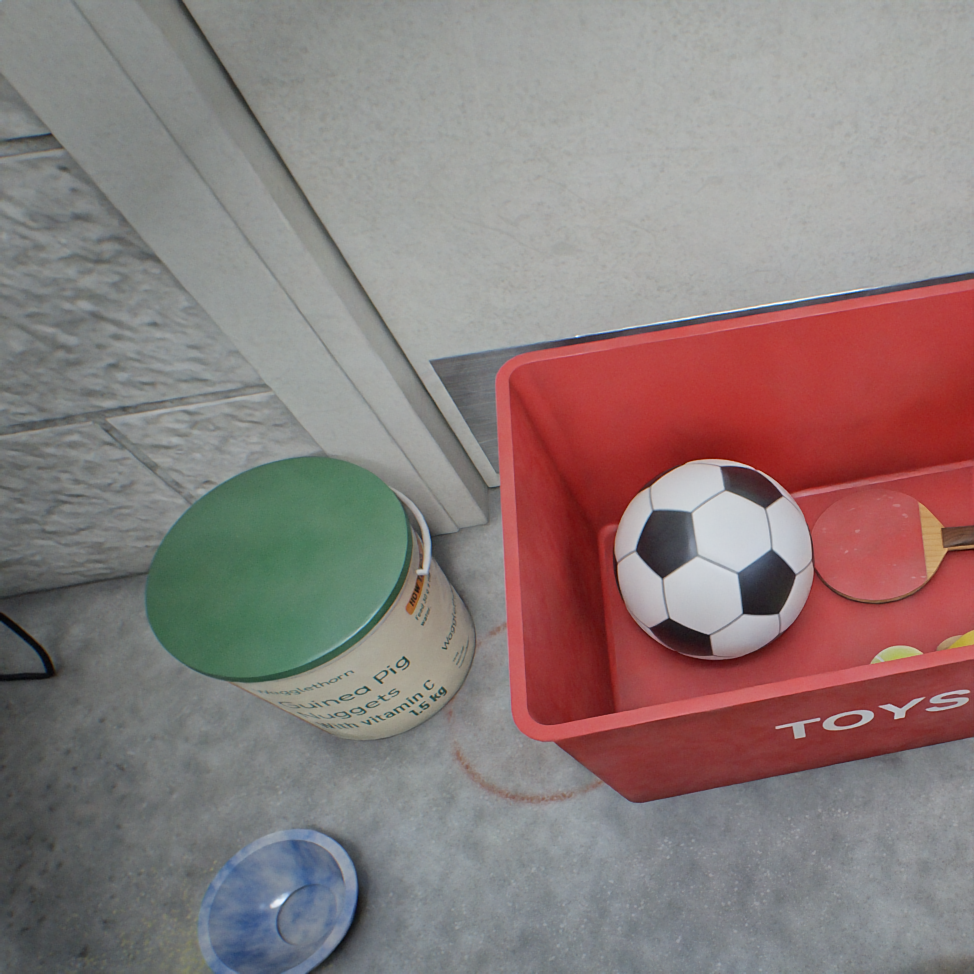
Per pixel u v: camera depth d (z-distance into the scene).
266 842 0.776
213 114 0.561
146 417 0.773
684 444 0.883
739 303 0.829
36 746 0.877
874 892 0.801
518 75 0.615
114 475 0.824
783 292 0.828
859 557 0.932
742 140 0.689
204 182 0.594
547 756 0.862
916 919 0.791
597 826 0.832
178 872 0.822
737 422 0.871
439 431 0.870
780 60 0.641
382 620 0.732
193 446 0.812
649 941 0.787
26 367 0.706
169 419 0.779
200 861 0.826
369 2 0.560
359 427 0.810
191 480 0.848
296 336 0.712
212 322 0.704
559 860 0.819
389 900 0.807
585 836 0.828
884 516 0.952
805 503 0.976
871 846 0.819
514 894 0.807
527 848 0.825
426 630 0.801
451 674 0.867
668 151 0.685
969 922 0.789
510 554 0.678
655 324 0.830
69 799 0.854
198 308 0.691
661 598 0.764
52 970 0.787
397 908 0.804
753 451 0.911
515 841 0.828
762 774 0.828
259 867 0.783
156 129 0.558
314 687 0.741
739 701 0.623
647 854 0.820
